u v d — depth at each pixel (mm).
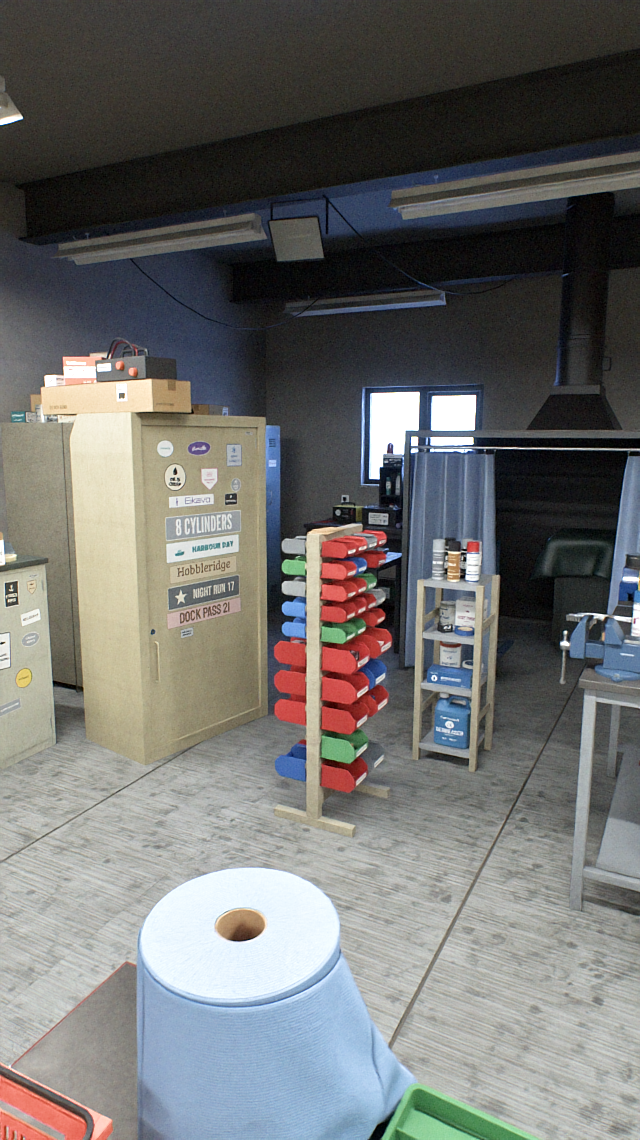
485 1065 2021
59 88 3508
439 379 6958
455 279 6074
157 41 3086
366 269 6497
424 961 2421
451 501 5148
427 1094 1004
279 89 3505
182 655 3992
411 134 3686
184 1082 847
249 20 2927
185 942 913
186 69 3320
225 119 3839
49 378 4017
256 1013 824
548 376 6499
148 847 3084
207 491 3998
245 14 2886
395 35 3029
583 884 2845
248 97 3589
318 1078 864
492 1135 962
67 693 4927
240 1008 819
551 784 3669
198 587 4026
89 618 4002
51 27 2986
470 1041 2101
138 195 4507
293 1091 854
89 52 3178
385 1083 950
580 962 2421
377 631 3423
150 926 942
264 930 937
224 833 3196
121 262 5789
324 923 950
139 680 3775
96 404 3733
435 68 3297
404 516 5306
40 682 3972
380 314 7131
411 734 4278
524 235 5846
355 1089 901
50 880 2851
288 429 7798
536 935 2551
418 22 2934
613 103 3256
